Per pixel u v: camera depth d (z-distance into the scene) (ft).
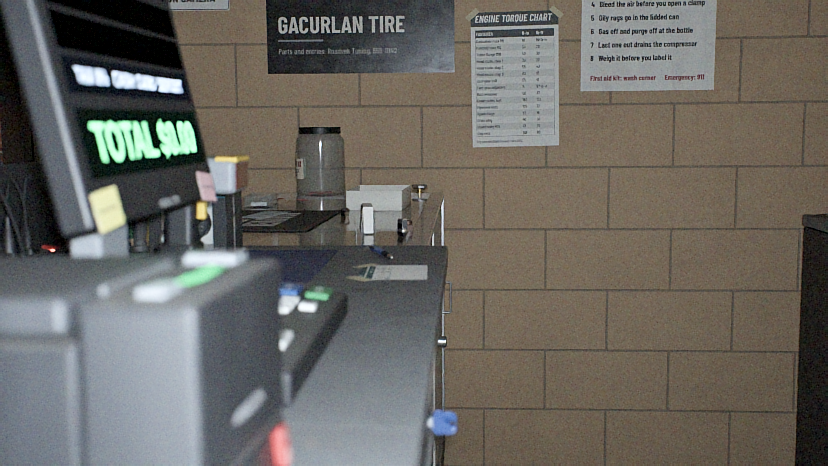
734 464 10.252
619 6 9.753
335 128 9.146
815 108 9.776
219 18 9.992
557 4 9.790
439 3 9.845
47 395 1.402
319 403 2.397
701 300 10.066
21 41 2.241
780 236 9.945
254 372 1.647
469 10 9.844
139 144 2.711
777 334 10.065
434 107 9.979
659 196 9.963
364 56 9.949
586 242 10.059
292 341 2.630
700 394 10.184
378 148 10.061
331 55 9.965
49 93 2.252
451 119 9.985
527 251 10.104
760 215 9.930
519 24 9.827
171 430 1.385
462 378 10.303
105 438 1.399
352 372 2.690
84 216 2.283
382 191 7.520
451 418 2.871
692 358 10.143
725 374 10.144
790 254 9.961
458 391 10.322
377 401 2.410
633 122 9.888
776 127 9.818
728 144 9.863
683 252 10.017
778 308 10.033
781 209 9.912
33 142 7.843
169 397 1.379
